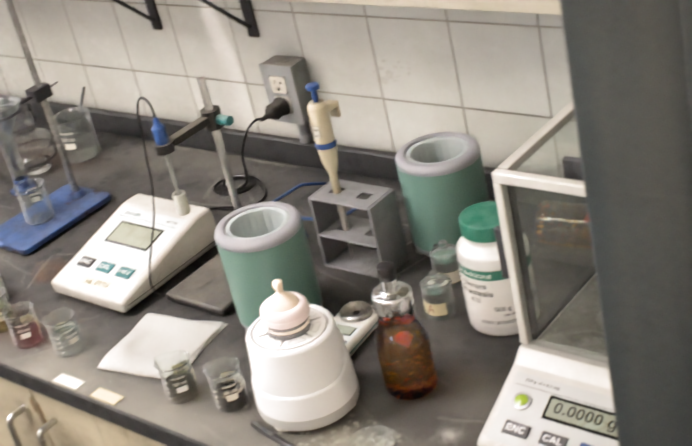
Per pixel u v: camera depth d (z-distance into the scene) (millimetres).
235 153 2198
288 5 1949
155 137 1632
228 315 1702
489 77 1754
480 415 1384
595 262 411
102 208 2118
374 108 1938
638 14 353
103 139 2411
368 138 1982
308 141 2057
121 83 2355
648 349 414
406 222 1832
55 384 1640
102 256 1849
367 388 1478
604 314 420
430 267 1699
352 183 1722
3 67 2608
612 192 391
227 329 1670
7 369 1709
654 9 349
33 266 1974
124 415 1542
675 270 390
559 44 1647
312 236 1857
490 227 1447
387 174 1965
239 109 2160
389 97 1904
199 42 2140
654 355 414
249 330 1435
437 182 1634
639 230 392
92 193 2148
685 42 334
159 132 1626
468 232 1464
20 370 1692
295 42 1981
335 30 1909
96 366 1658
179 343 1656
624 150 380
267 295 1580
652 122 368
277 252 1556
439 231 1672
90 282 1809
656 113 366
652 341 411
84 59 2396
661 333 407
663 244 388
